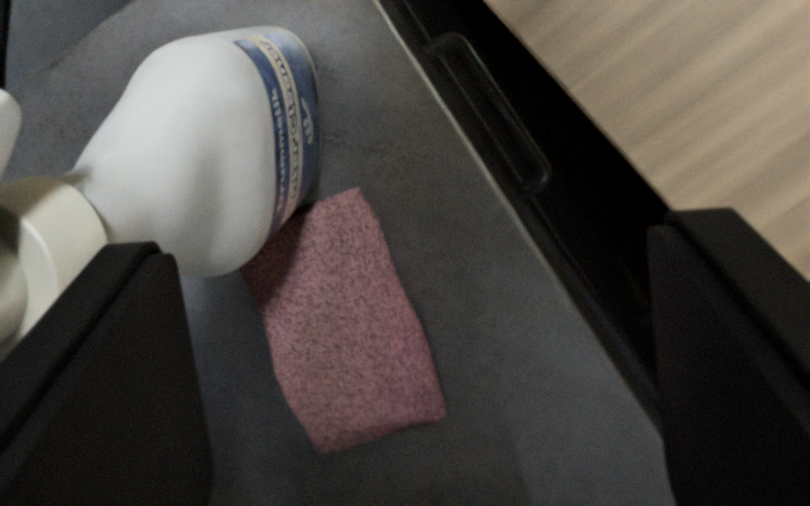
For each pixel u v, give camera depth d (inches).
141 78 8.24
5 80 30.84
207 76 8.21
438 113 11.25
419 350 10.93
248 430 12.26
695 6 10.80
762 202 10.60
